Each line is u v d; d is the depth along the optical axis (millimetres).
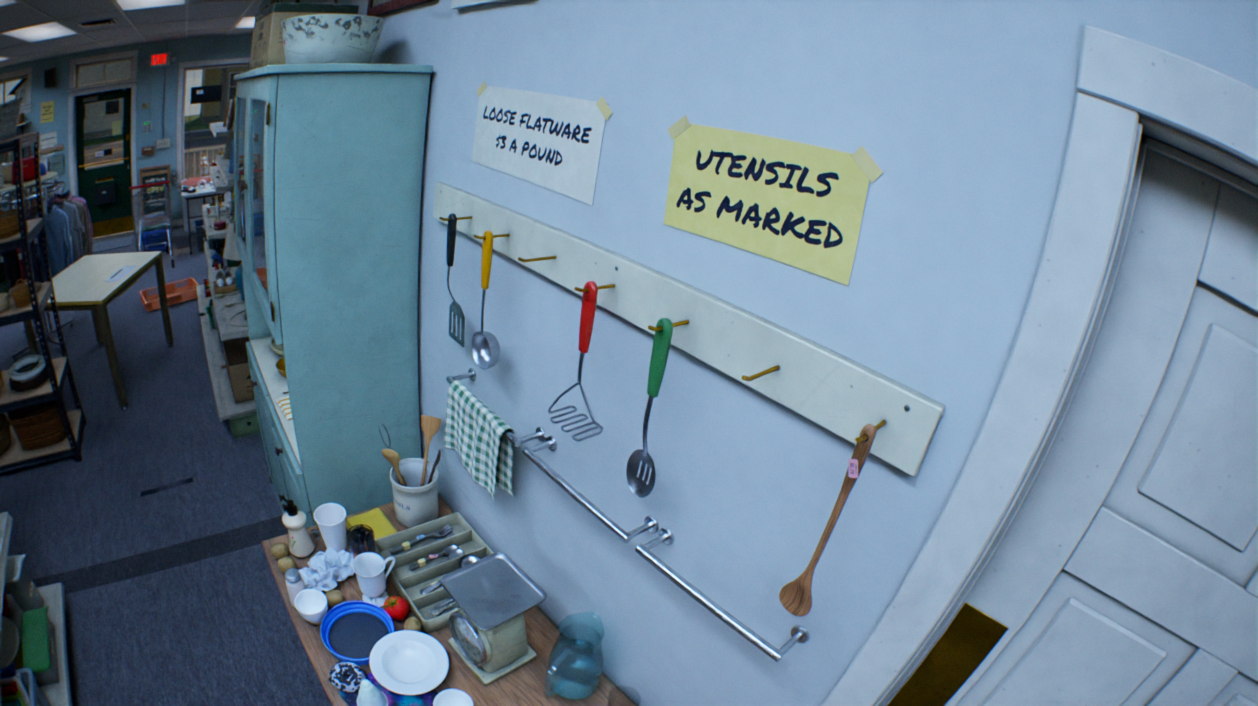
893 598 626
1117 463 467
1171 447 414
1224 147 270
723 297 777
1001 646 590
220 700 1398
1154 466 432
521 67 1023
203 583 1846
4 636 918
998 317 504
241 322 2710
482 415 1209
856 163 594
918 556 595
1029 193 453
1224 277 342
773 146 671
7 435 1866
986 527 524
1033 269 466
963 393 546
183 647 1529
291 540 1277
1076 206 408
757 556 805
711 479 851
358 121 1208
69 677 1129
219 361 3186
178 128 5838
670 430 899
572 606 1236
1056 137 417
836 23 567
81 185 5140
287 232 1194
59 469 2058
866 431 571
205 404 2996
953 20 464
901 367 600
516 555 1391
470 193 1225
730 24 675
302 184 1175
